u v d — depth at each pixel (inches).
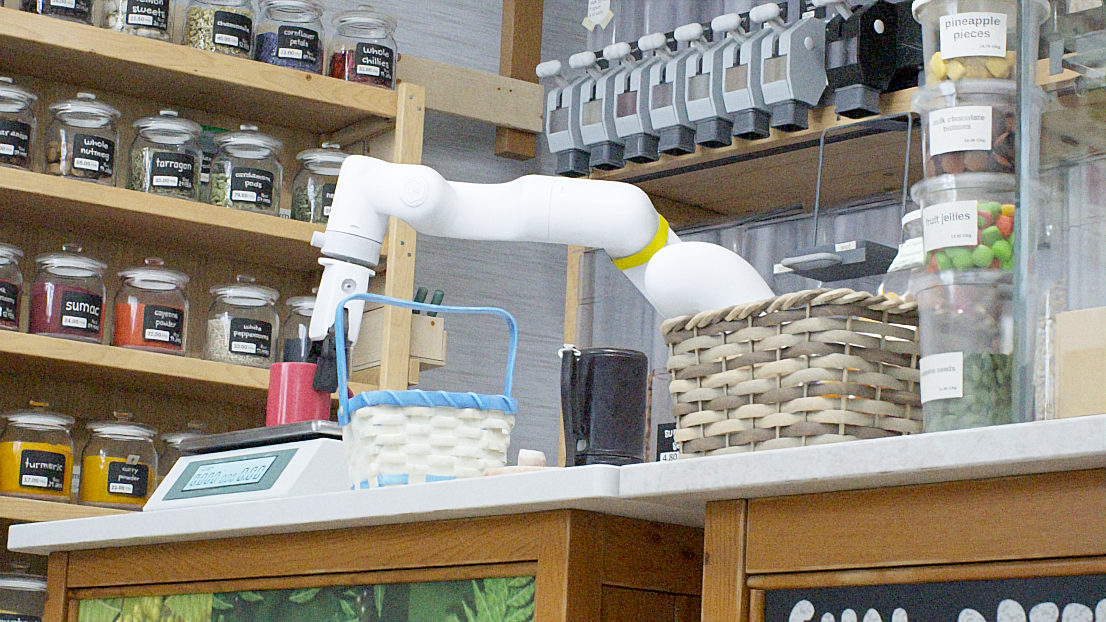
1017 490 75.64
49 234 168.41
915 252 90.35
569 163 175.10
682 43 197.74
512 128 185.89
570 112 174.85
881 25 157.09
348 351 167.83
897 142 166.92
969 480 77.21
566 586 89.67
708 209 188.41
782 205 185.95
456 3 190.08
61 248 168.74
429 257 185.61
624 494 86.55
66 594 118.59
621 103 171.22
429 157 186.84
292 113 175.32
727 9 199.10
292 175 179.05
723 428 85.00
